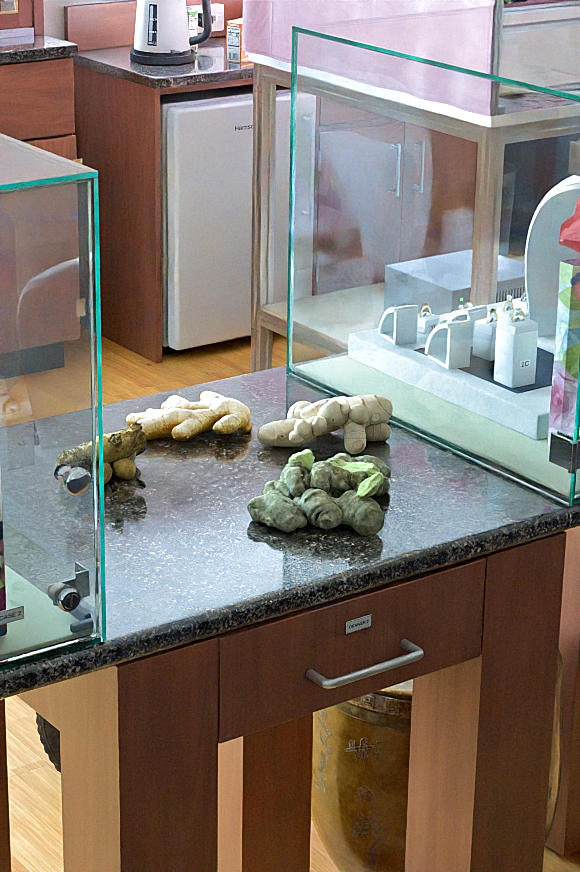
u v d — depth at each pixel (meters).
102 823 2.080
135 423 2.362
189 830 2.107
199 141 5.426
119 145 5.548
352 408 2.442
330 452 2.459
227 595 2.074
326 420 2.440
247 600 2.065
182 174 5.426
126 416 2.565
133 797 2.048
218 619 2.041
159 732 2.042
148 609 2.040
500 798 2.389
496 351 2.556
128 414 2.572
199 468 2.403
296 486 2.250
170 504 2.297
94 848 2.107
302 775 2.860
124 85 5.464
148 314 5.600
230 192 5.537
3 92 5.145
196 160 5.439
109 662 1.974
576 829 3.268
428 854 2.460
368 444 2.487
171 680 2.031
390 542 2.207
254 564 2.147
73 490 1.858
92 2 5.711
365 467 2.259
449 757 2.384
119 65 5.487
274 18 5.010
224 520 2.257
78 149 5.737
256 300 5.377
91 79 5.601
